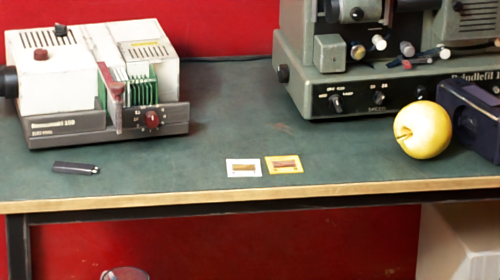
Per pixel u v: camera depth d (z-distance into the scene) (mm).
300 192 2180
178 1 2534
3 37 2518
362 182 2190
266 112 2390
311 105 2320
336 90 2318
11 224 2150
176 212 2187
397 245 2826
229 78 2505
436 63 2369
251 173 2198
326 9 2290
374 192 2199
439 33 2331
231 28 2572
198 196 2158
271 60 2576
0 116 2356
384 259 2836
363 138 2314
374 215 2788
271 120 2364
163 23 2549
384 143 2301
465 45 2395
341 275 2838
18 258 2177
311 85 2304
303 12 2317
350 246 2811
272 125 2348
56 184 2160
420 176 2206
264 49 2599
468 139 2299
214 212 2197
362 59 2362
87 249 2729
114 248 2737
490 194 2254
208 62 2562
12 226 2152
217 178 2187
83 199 2132
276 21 2578
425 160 2253
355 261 2828
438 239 2535
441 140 2212
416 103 2231
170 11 2541
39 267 2731
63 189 2147
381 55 2366
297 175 2201
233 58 2567
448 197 2245
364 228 2797
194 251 2765
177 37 2564
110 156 2242
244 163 2226
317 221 2775
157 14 2540
